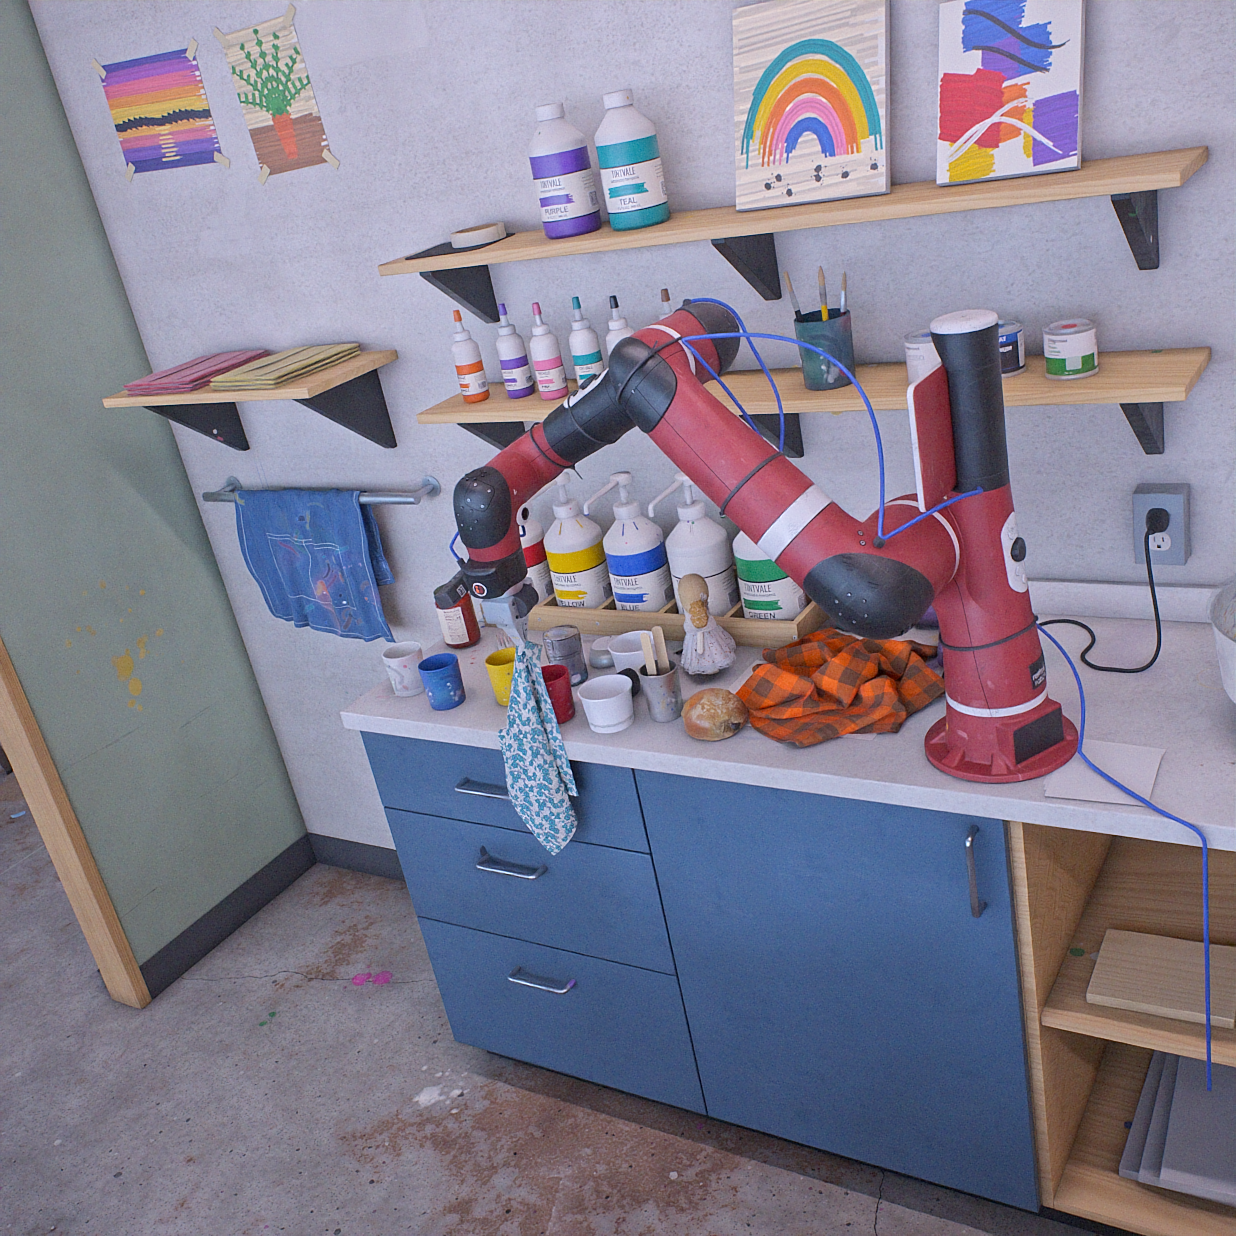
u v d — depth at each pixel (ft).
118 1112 9.457
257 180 8.876
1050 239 6.433
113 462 10.044
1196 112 5.879
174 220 9.441
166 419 10.427
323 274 8.941
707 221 6.786
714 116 7.036
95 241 9.805
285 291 9.189
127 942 10.376
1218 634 5.589
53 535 9.654
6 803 14.484
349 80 8.139
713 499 5.452
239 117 8.717
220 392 8.673
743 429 5.363
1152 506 6.588
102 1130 9.315
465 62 7.667
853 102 6.414
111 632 10.116
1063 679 6.566
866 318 7.094
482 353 8.538
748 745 6.564
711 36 6.855
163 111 9.032
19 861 13.202
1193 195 6.030
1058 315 6.572
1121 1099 7.357
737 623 7.572
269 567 10.122
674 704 6.918
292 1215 8.256
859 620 5.300
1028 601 5.728
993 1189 6.941
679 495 8.230
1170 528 6.590
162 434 10.404
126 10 8.813
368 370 8.688
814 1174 7.774
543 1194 8.026
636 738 6.852
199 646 10.829
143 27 8.802
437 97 7.867
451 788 7.793
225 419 9.883
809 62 6.502
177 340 9.980
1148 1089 7.306
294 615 10.107
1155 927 6.817
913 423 5.195
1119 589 6.976
